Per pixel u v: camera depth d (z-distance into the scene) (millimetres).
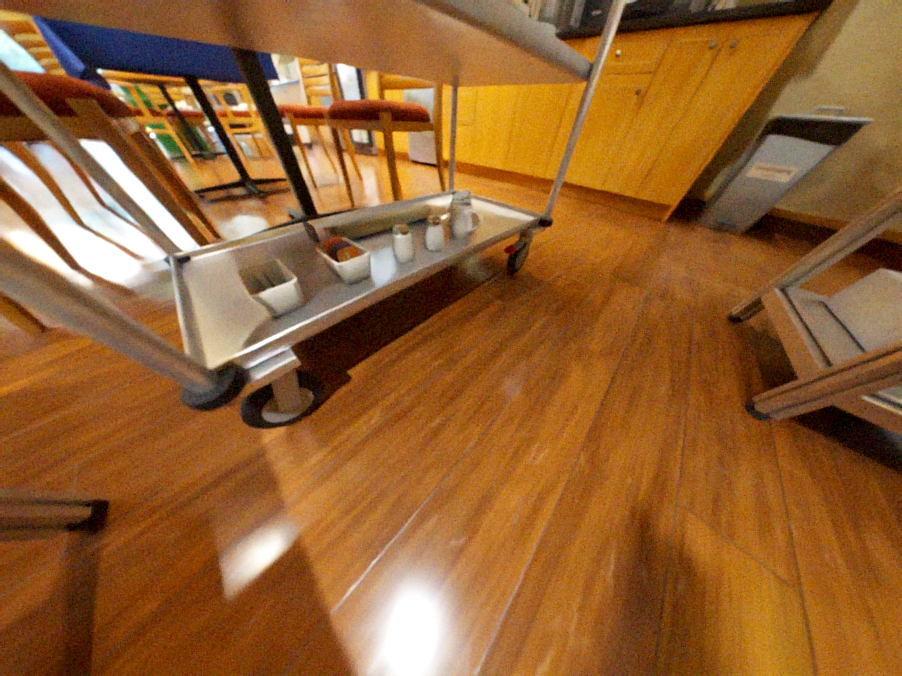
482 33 251
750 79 936
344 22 238
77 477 304
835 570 268
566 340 563
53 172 1893
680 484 338
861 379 305
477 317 611
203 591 238
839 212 1217
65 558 246
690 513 311
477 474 342
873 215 414
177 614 224
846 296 454
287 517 291
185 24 247
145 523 275
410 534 286
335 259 376
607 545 285
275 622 226
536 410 423
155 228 376
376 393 434
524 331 580
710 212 1349
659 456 368
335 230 479
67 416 365
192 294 346
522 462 356
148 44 820
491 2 232
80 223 986
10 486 291
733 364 529
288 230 528
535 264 855
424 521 297
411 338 544
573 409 427
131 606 225
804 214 1294
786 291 534
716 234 1300
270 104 679
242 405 295
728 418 423
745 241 1242
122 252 807
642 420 415
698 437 394
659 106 1165
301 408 367
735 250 1119
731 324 648
